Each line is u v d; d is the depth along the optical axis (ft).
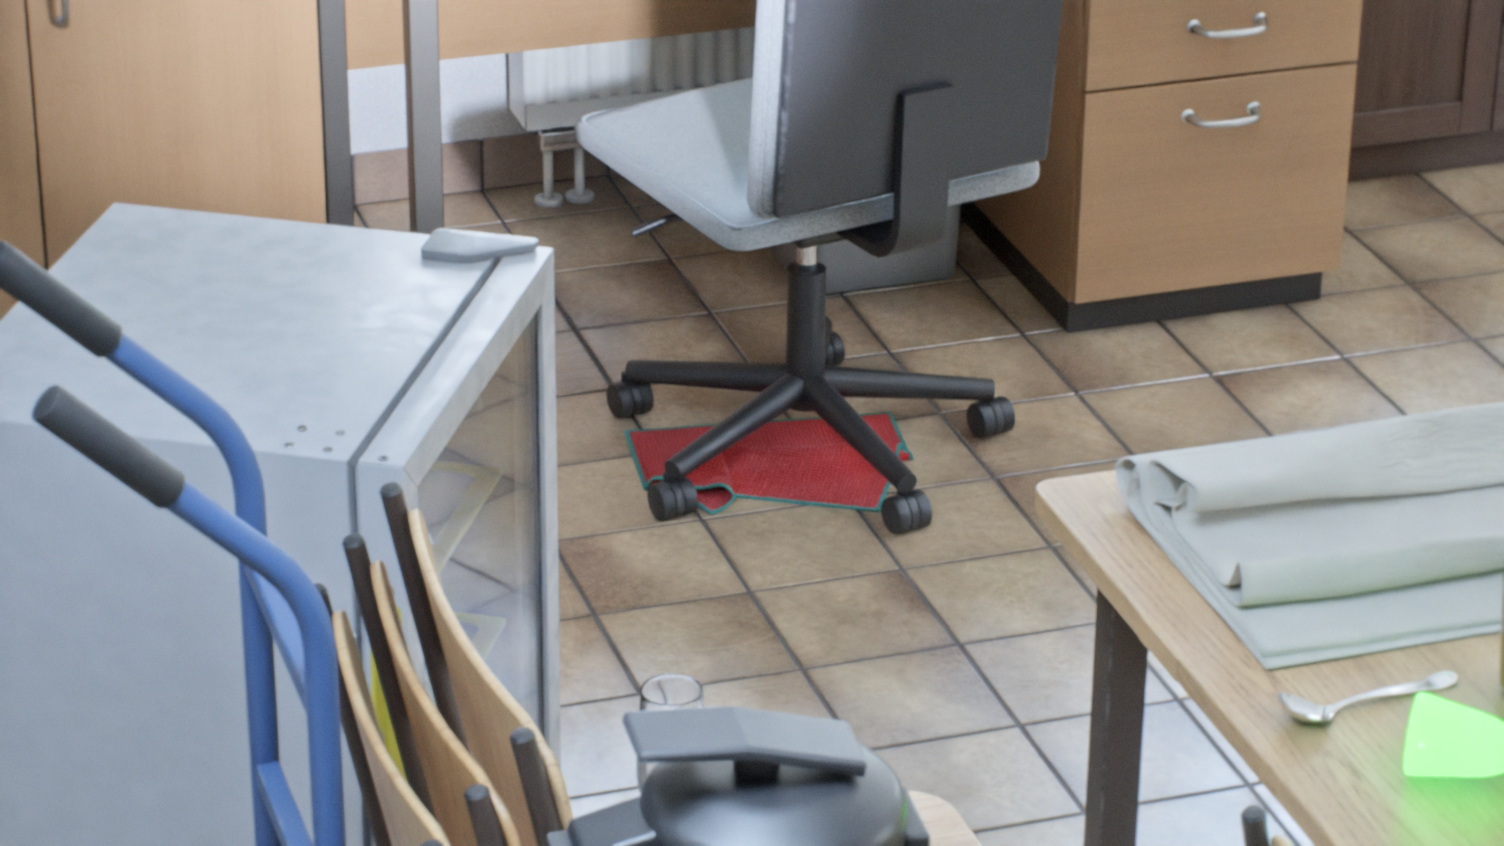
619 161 16.491
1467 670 10.723
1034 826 14.497
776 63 15.342
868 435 16.693
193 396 9.904
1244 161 18.107
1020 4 15.718
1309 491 11.392
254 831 10.570
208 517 9.095
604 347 18.207
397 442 11.097
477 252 12.214
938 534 16.562
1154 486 11.493
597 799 14.647
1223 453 11.533
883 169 15.770
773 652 15.651
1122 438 17.389
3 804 11.813
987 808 14.608
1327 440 11.523
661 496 16.565
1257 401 17.736
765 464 17.033
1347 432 11.557
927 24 15.523
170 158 17.548
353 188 19.647
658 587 16.129
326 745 9.460
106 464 8.946
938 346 18.254
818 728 7.515
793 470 17.015
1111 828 12.017
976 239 19.356
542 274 12.235
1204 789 14.739
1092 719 11.941
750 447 17.128
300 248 12.312
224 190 17.696
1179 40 17.720
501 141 19.780
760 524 16.633
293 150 17.715
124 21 17.201
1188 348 18.237
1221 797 14.687
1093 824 12.053
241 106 17.545
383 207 19.669
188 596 11.322
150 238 12.374
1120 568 11.237
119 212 12.558
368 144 19.589
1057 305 18.445
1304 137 18.152
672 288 18.807
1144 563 11.265
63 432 8.876
